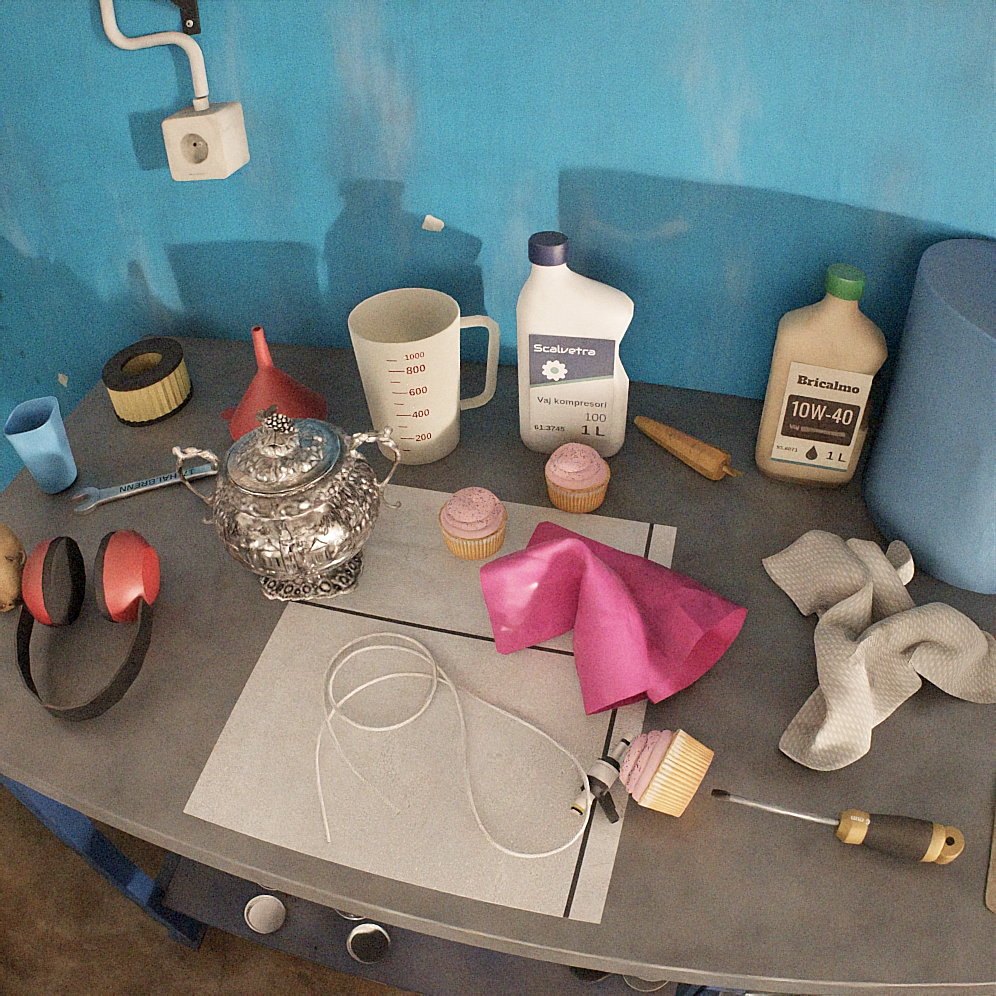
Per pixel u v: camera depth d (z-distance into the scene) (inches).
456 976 42.49
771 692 25.20
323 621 27.87
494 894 20.72
